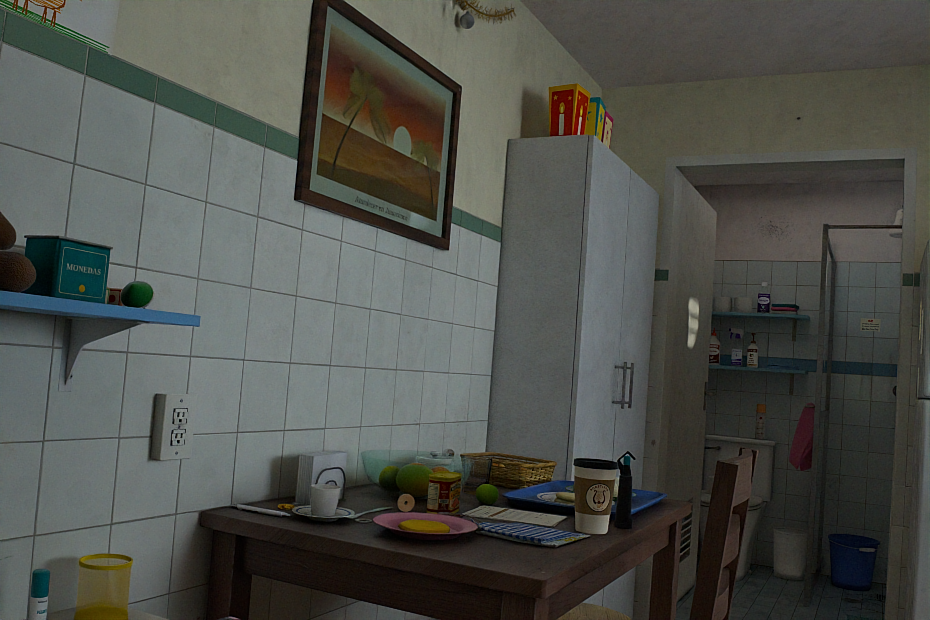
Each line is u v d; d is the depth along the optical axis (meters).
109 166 1.387
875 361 4.801
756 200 5.207
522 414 2.704
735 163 3.417
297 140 1.831
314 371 1.915
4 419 1.231
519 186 2.792
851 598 4.289
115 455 1.419
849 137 3.227
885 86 3.184
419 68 2.269
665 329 3.481
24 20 1.234
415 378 2.327
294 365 1.849
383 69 2.119
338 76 1.949
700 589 1.318
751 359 5.018
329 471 1.809
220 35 1.612
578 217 2.685
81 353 1.351
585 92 2.856
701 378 4.273
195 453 1.588
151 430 1.490
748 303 5.041
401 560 1.389
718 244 5.288
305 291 1.875
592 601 2.855
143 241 1.459
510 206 2.799
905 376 3.051
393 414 2.230
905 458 3.023
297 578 1.529
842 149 3.235
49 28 1.275
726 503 1.316
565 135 2.816
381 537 1.498
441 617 1.389
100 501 1.393
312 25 1.855
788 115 3.341
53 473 1.309
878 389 4.779
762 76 3.404
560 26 3.082
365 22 2.015
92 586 1.381
